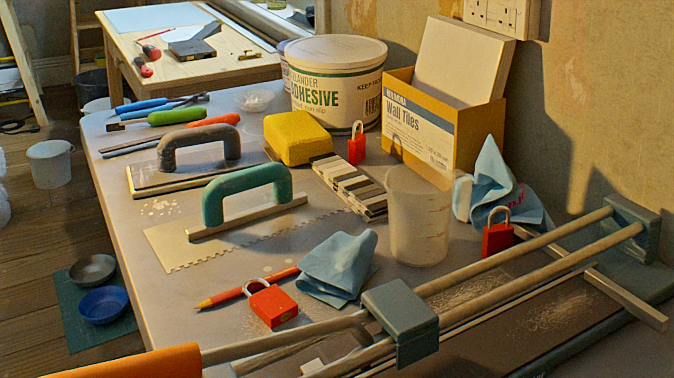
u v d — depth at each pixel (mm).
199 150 1110
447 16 1149
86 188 2442
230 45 1795
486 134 957
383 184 993
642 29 789
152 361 450
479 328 637
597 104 866
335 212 907
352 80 1151
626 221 760
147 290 730
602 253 771
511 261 750
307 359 594
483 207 855
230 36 1894
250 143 1103
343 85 1148
